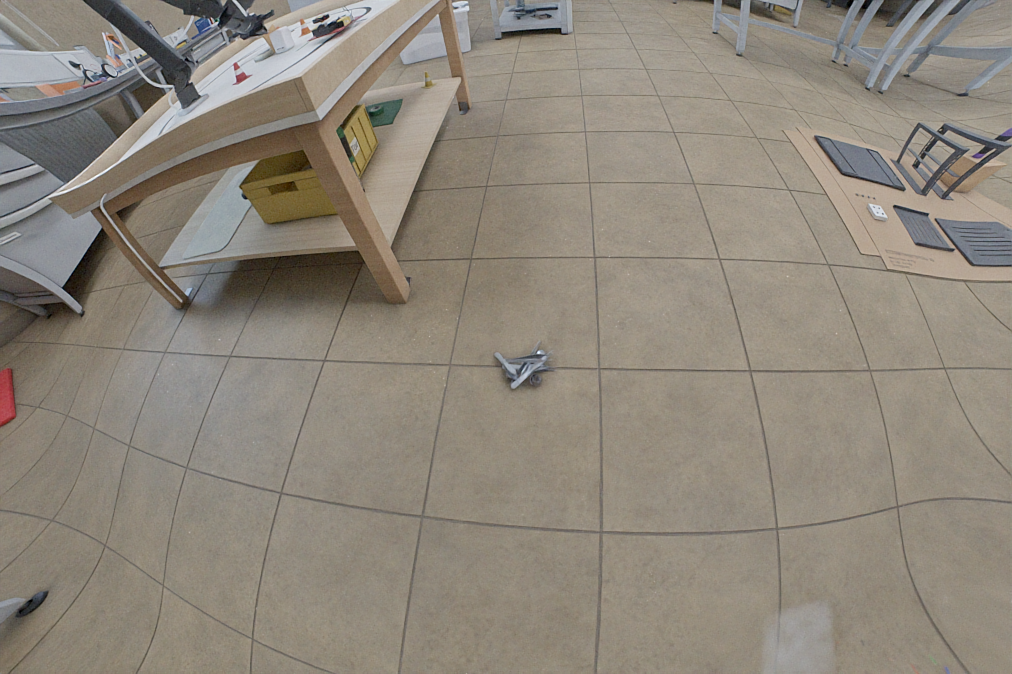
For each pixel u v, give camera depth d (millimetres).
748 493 637
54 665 545
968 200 975
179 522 720
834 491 600
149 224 1566
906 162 1136
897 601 447
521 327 903
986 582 442
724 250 956
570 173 1208
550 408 785
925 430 601
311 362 926
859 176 1062
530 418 779
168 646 542
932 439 585
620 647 533
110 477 797
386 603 614
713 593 555
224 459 804
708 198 1074
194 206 1526
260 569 659
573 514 667
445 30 1268
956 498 511
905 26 1284
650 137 1284
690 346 819
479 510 691
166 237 1430
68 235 1162
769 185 1084
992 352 655
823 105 1403
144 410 915
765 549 576
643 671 503
